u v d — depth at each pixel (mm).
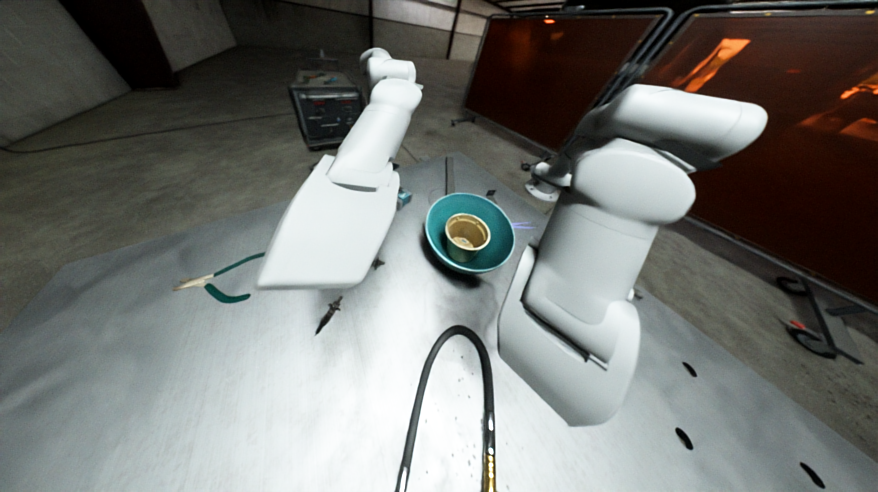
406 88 260
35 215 1001
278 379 247
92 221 1007
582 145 396
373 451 212
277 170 1513
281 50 7940
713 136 123
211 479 190
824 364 827
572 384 134
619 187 136
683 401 270
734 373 302
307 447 209
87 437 201
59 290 298
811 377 785
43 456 190
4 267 801
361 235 141
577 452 225
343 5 9122
